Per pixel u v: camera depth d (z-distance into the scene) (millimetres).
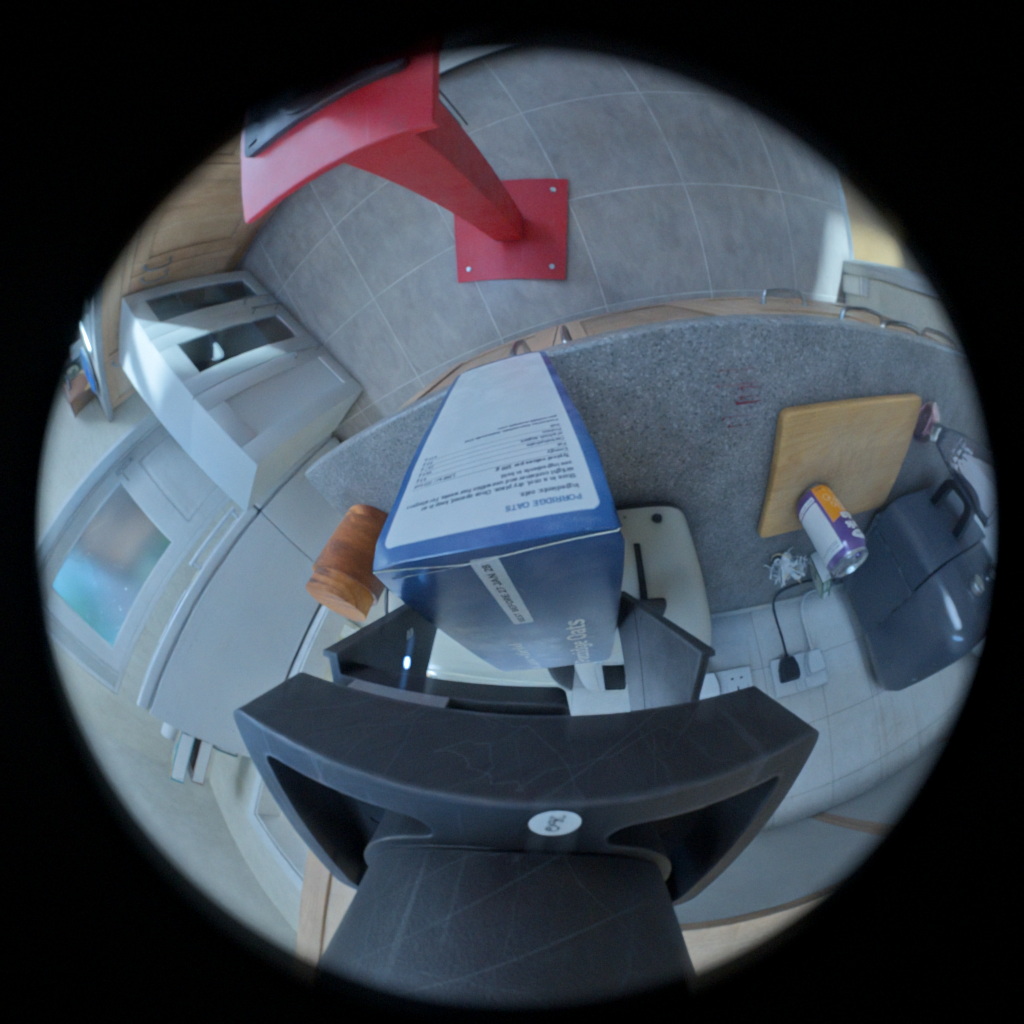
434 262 705
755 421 210
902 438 108
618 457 286
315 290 747
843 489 204
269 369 697
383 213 521
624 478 305
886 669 138
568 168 380
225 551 737
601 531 63
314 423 885
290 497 1080
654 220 473
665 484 299
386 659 70
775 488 243
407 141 80
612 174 369
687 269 577
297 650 1021
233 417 548
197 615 565
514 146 323
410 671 86
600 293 738
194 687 458
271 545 960
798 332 126
